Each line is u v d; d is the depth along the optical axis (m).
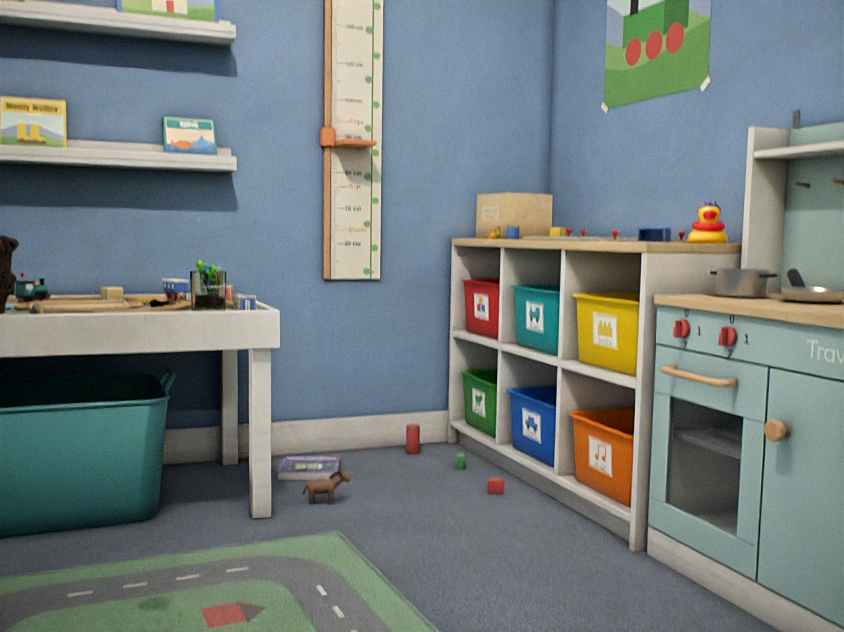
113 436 1.736
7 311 1.783
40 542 1.670
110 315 1.658
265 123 2.259
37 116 2.017
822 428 1.251
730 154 1.856
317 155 2.320
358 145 2.279
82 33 2.072
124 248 2.159
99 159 2.023
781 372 1.323
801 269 1.647
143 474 1.776
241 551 1.625
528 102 2.543
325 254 2.338
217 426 2.285
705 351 1.486
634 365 1.698
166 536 1.714
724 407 1.444
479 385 2.365
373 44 2.335
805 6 1.654
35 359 2.108
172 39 2.135
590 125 2.371
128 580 1.482
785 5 1.701
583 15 2.392
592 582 1.519
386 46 2.361
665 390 1.592
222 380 2.213
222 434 2.229
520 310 2.136
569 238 1.927
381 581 1.495
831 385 1.234
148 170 2.161
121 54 2.110
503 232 2.327
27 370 2.103
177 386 2.243
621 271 1.958
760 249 1.670
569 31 2.463
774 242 1.682
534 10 2.519
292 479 2.119
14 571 1.527
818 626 1.268
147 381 2.073
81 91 2.085
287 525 1.791
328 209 2.329
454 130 2.463
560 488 1.980
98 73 2.095
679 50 2.006
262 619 1.340
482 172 2.510
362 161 2.357
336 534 1.726
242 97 2.230
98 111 2.104
